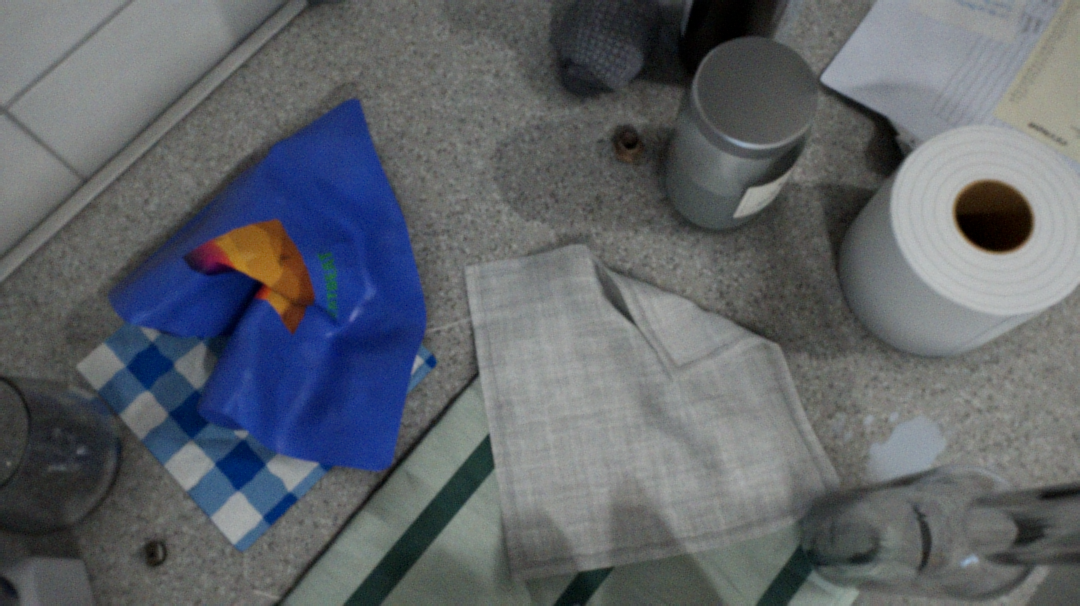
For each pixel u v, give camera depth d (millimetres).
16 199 588
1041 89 632
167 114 638
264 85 648
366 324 591
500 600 540
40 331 598
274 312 545
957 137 519
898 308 537
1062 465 560
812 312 591
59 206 623
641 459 562
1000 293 491
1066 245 499
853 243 570
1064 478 558
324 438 550
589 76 609
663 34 653
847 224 608
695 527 549
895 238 503
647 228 610
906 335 557
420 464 560
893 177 517
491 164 626
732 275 600
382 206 577
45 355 593
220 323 570
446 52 652
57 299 604
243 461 570
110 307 602
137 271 570
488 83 645
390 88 645
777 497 547
